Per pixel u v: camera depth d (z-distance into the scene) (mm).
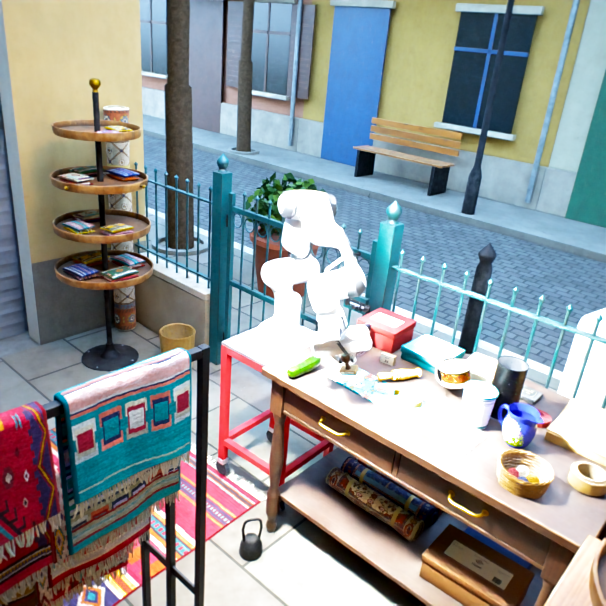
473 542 2140
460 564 2042
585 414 1997
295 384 2082
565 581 1249
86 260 3442
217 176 3233
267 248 3165
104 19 3353
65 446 1151
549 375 2285
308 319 3084
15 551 1146
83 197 3621
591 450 1814
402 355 2318
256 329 2634
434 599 2026
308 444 3054
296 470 2586
